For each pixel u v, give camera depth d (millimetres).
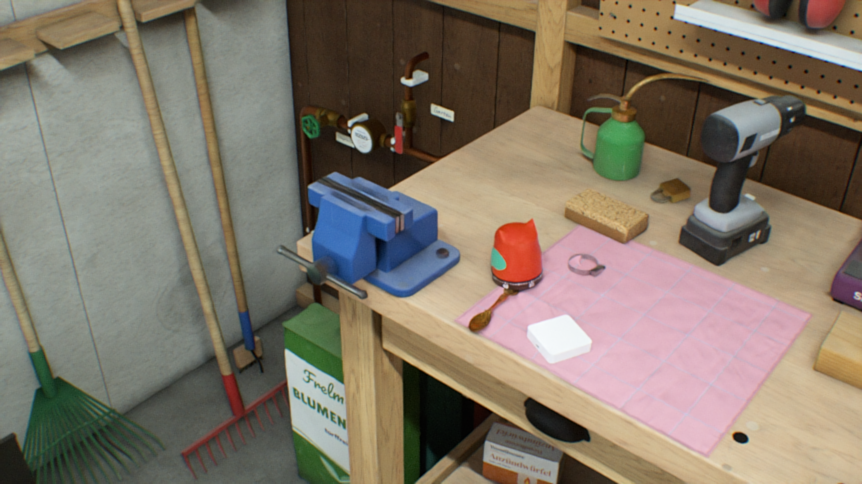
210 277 2266
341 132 2192
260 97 2170
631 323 1135
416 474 1872
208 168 2124
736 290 1197
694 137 1557
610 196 1401
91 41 1749
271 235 2389
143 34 1840
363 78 2056
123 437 2015
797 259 1262
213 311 1970
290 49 2185
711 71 1428
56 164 1791
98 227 1933
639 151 1422
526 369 1073
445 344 1156
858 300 1146
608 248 1277
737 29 1238
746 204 1257
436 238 1256
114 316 2062
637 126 1416
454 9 1790
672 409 1006
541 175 1453
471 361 1136
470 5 1696
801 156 1439
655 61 1488
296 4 2099
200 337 2318
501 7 1650
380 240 1174
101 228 1941
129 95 1870
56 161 1789
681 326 1131
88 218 1904
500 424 1712
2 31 1576
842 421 991
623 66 1590
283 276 2491
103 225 1942
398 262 1203
